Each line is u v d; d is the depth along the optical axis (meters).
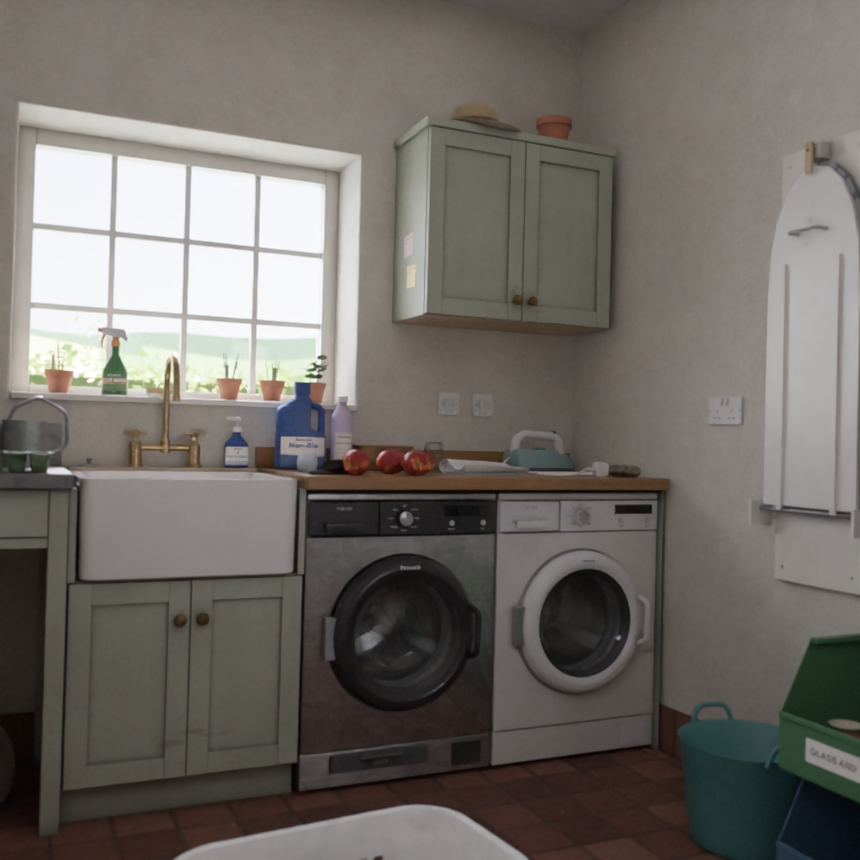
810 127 2.625
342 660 2.647
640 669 3.121
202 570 2.500
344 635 2.647
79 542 2.396
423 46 3.422
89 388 3.176
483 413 3.508
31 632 2.878
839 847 2.193
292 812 2.543
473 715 2.866
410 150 3.253
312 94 3.250
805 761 2.050
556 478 2.925
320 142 3.261
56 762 2.359
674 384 3.129
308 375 3.316
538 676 2.934
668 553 3.129
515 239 3.232
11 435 2.656
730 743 2.589
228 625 2.554
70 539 2.382
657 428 3.203
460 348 3.481
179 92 3.067
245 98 3.155
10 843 2.304
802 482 2.541
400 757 2.757
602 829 2.478
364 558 2.723
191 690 2.505
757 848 2.281
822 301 2.496
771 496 2.642
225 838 2.363
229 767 2.547
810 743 2.038
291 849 1.763
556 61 3.653
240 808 2.555
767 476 2.658
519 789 2.746
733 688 2.837
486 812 2.571
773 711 2.689
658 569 3.139
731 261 2.899
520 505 2.930
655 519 3.142
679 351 3.110
